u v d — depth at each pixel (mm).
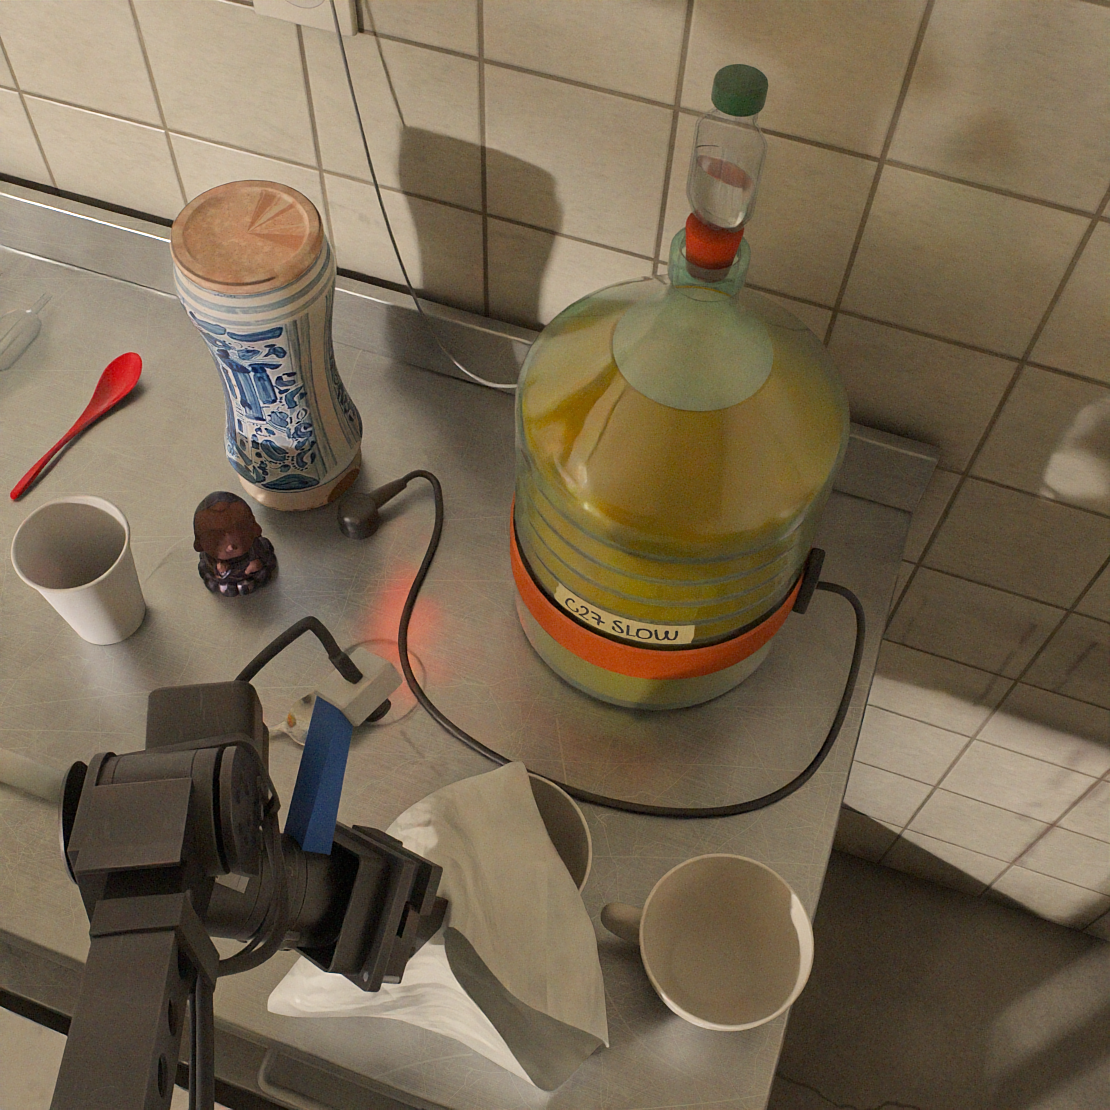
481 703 1014
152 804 529
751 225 958
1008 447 1055
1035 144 820
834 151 878
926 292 952
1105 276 884
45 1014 1691
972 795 1569
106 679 1016
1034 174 838
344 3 908
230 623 1047
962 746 1480
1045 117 802
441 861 746
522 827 842
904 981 1747
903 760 1557
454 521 1108
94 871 500
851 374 1050
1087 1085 1677
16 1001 1698
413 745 993
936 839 1705
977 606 1249
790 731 1008
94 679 1016
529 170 990
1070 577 1163
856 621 987
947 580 1232
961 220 888
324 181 1079
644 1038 879
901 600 1285
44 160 1184
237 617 1050
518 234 1051
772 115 872
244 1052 1467
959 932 1786
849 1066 1684
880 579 1088
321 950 679
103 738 989
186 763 552
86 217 1189
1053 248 880
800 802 976
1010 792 1530
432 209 1062
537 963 790
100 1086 425
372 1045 871
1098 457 1028
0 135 1176
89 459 1133
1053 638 1248
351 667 655
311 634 1044
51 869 931
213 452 1141
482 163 1001
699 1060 872
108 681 1015
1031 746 1427
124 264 1228
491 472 1138
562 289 1087
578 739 1000
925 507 1155
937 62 797
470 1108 851
